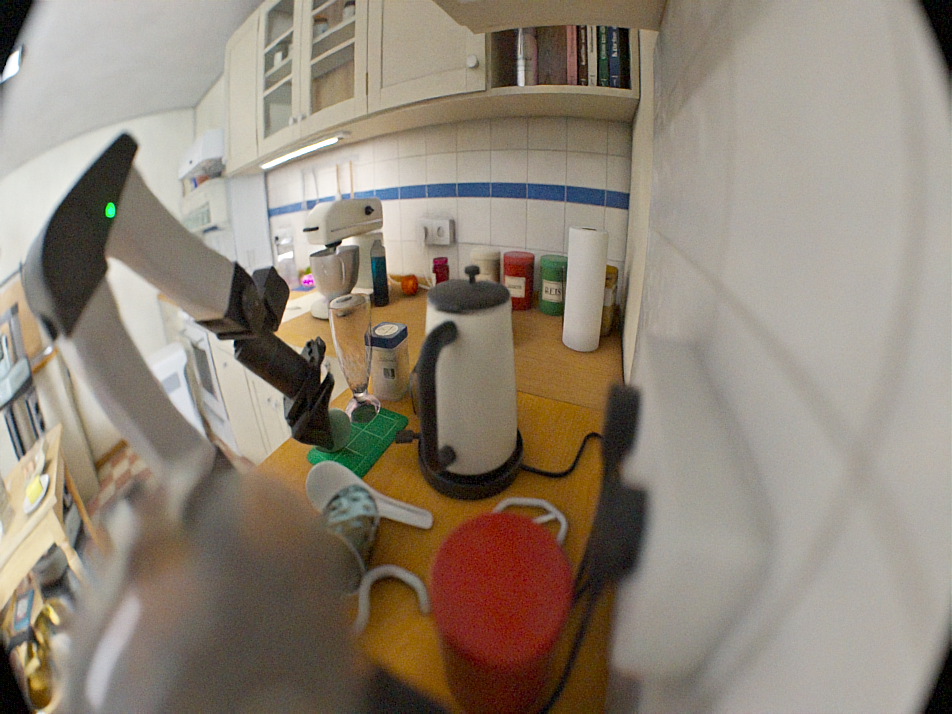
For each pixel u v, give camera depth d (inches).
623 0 10.75
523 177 43.99
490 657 6.69
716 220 6.52
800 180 2.66
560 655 10.74
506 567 8.83
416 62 32.44
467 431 16.93
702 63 6.47
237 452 68.31
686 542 3.27
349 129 42.06
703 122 7.09
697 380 6.22
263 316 14.26
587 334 32.82
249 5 40.31
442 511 17.23
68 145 26.70
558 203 43.20
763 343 3.99
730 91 4.83
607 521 4.90
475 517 10.34
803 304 2.80
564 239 44.49
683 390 5.92
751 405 4.24
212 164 55.54
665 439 4.75
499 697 7.70
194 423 66.73
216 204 70.39
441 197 50.03
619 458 7.98
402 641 11.30
